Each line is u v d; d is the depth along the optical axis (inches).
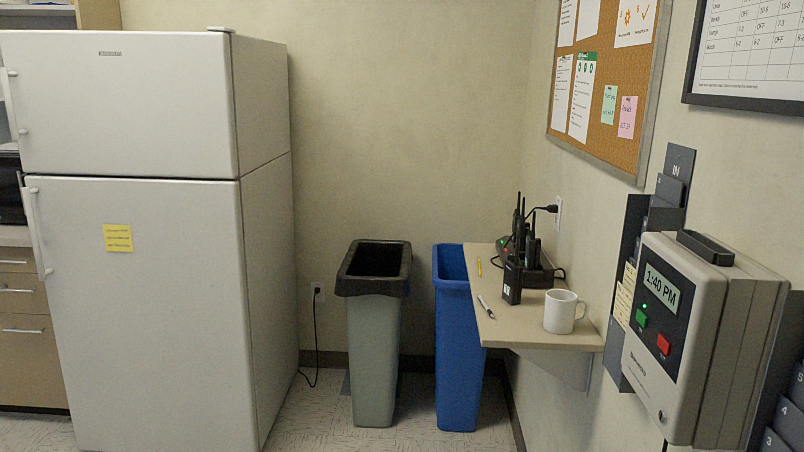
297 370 110.09
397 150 97.35
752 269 25.56
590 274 54.07
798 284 23.80
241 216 71.72
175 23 92.66
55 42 64.40
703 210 32.36
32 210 69.04
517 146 96.04
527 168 90.22
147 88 65.51
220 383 77.71
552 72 71.30
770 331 25.03
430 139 96.46
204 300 73.81
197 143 67.26
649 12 40.18
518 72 92.25
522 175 94.72
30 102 66.76
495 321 52.32
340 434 90.79
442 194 99.37
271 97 83.19
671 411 27.09
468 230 101.20
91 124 67.21
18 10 84.01
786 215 24.78
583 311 55.00
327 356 110.73
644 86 40.84
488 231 101.06
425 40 91.46
